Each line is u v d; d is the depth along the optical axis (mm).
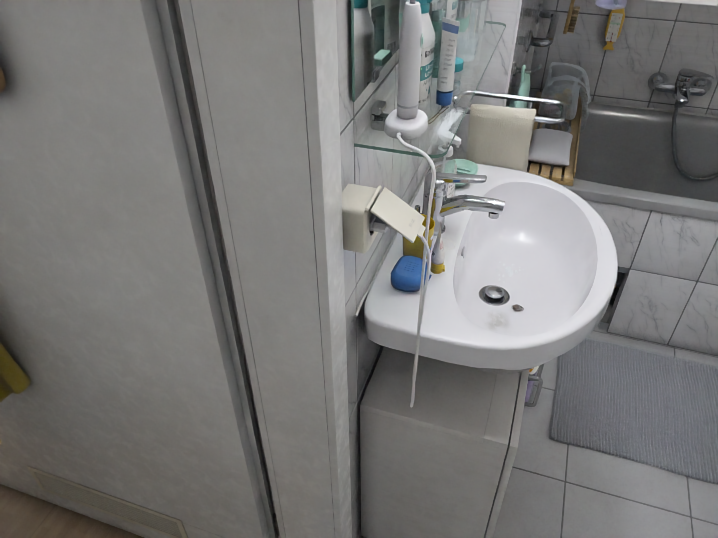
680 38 2114
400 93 790
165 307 901
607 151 2363
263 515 1282
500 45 1381
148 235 812
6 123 769
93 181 782
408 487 1300
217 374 967
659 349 2088
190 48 632
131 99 676
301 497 1173
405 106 797
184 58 664
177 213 766
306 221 727
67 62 674
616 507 1631
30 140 774
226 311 900
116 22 620
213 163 719
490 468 1160
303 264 774
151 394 1081
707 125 2208
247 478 1159
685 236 1830
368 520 1453
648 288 1985
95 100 695
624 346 2092
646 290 1992
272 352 913
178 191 741
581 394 1928
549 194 1344
